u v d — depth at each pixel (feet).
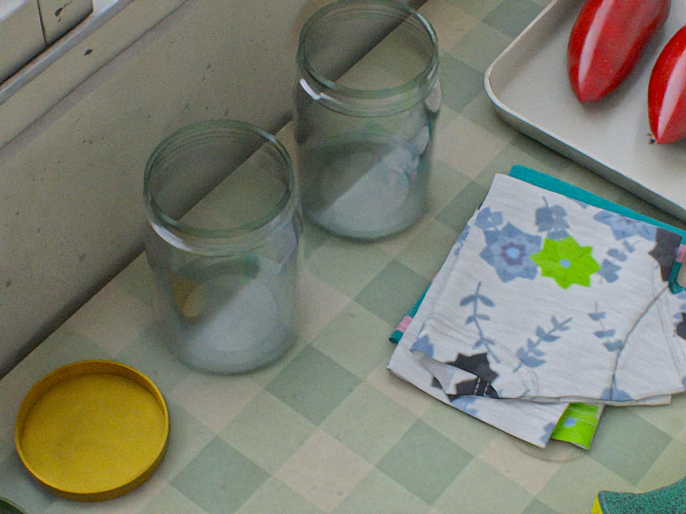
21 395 2.860
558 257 2.994
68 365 2.849
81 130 2.736
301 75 3.295
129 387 2.867
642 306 2.935
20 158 2.629
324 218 3.120
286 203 3.143
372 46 3.495
